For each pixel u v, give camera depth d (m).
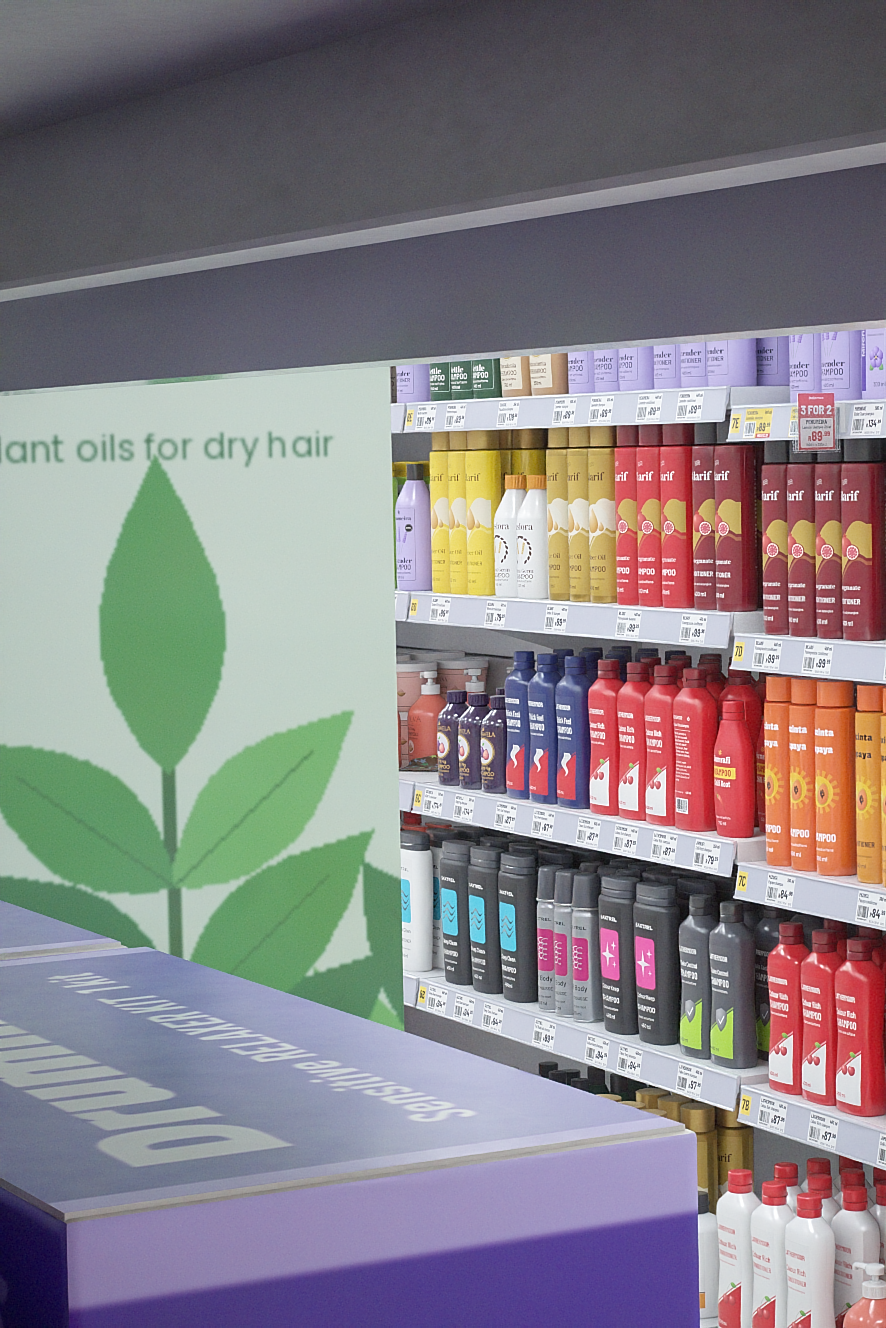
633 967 4.259
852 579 3.731
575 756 4.356
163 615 0.663
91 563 0.655
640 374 4.165
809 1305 3.754
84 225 0.496
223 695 0.670
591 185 0.333
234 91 0.441
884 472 3.730
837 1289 3.813
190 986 0.413
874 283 0.325
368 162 0.405
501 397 4.538
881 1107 3.774
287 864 0.679
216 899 0.672
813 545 3.823
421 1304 0.307
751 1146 4.157
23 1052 0.369
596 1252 0.317
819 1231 3.748
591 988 4.367
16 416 0.645
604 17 0.350
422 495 4.781
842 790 3.800
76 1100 0.341
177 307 0.487
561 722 4.377
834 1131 3.781
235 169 0.442
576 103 0.357
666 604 4.109
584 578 4.318
